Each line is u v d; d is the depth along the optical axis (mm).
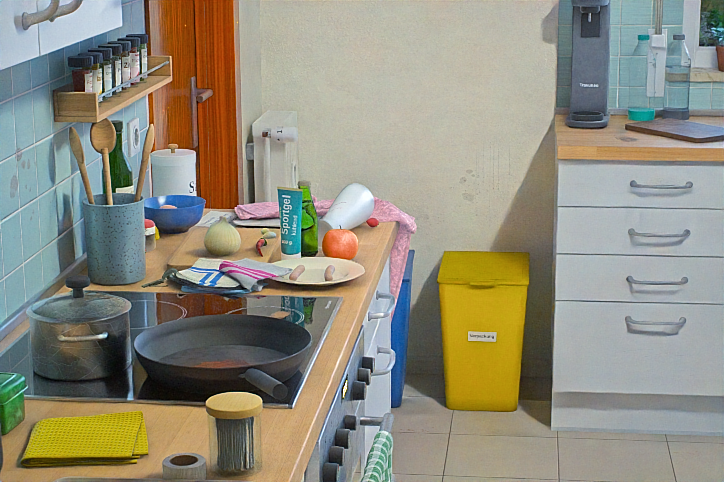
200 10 4437
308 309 2678
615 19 4807
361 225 3345
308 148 5023
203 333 2460
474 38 4873
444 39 4885
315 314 2647
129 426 2093
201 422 2141
